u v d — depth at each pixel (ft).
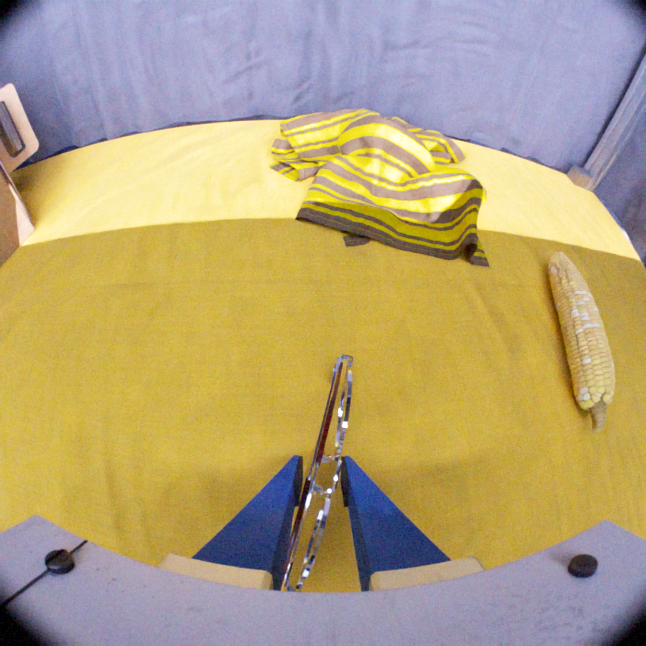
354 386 0.667
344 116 1.078
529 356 0.750
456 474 0.573
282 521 0.266
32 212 0.887
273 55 1.067
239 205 0.943
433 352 0.730
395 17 0.894
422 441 0.611
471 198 0.885
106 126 1.136
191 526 0.464
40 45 0.602
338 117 1.092
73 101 0.950
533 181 1.356
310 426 0.610
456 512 0.525
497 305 0.834
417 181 0.965
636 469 0.552
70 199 0.933
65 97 0.900
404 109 1.365
